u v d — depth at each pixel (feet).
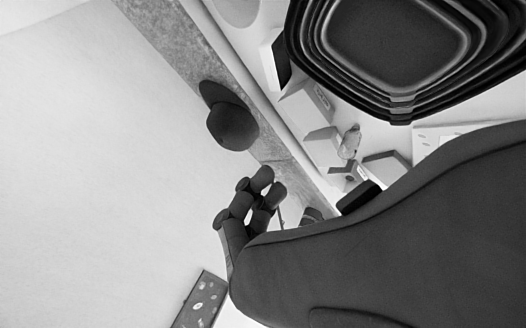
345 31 1.011
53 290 3.725
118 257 4.245
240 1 1.383
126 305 4.339
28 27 3.681
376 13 0.919
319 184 2.670
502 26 0.819
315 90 1.566
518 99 1.197
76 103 3.928
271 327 0.266
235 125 1.870
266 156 2.432
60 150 3.773
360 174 2.075
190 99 5.321
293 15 1.086
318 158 2.017
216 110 1.882
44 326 3.690
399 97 1.114
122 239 4.286
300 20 1.083
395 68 1.039
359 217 0.194
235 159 6.201
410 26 0.907
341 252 0.185
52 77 3.775
